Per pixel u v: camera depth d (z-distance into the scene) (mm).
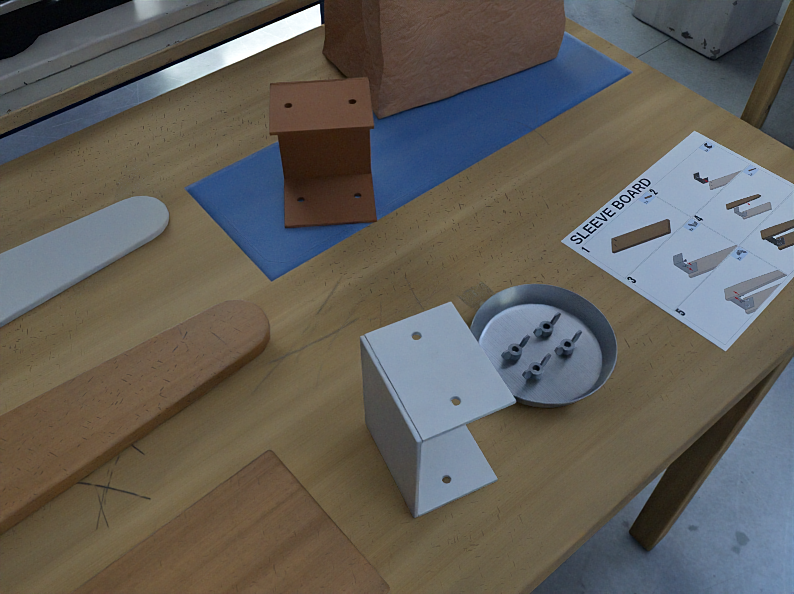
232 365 672
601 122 902
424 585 569
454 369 538
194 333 688
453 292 742
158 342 682
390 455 599
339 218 796
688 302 734
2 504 587
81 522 597
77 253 760
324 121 704
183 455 633
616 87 943
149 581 551
